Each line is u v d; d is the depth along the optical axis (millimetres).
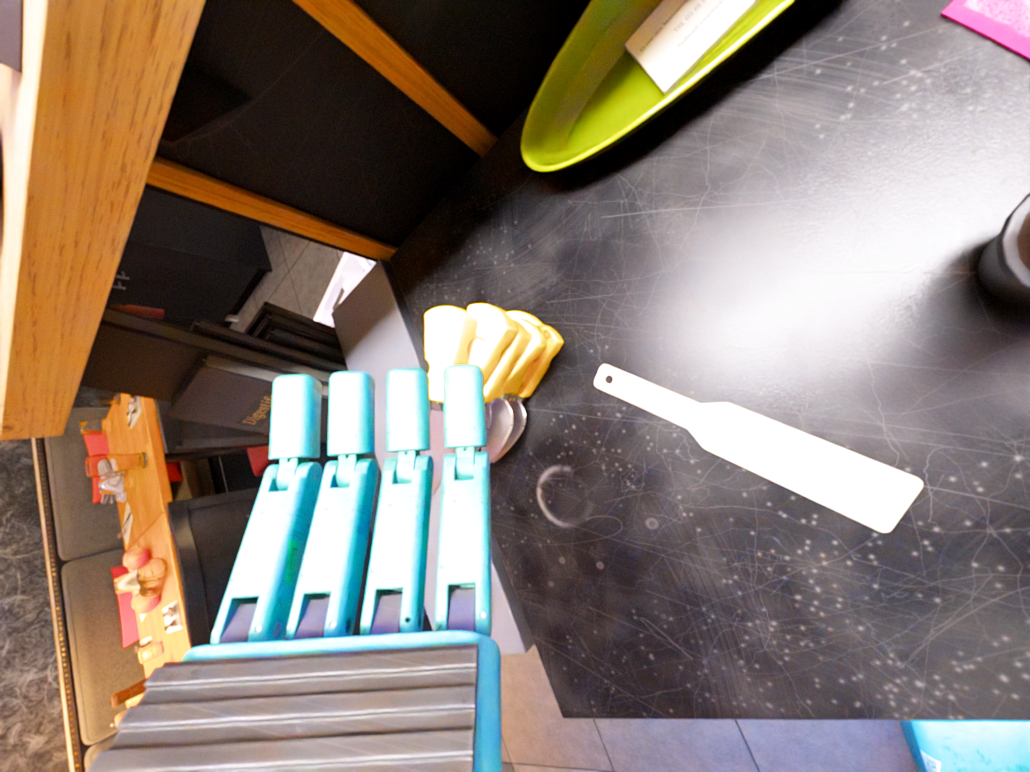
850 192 221
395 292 454
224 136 296
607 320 305
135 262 2002
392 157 367
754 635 256
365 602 102
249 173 329
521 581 362
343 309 506
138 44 158
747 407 254
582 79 292
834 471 227
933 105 202
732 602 263
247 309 2662
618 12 271
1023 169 186
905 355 211
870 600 223
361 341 486
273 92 282
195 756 70
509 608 372
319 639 89
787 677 247
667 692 290
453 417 126
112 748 73
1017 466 190
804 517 239
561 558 337
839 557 230
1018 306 188
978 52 192
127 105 174
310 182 358
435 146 374
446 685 78
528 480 353
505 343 255
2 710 1653
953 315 200
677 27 256
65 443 2029
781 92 237
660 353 283
